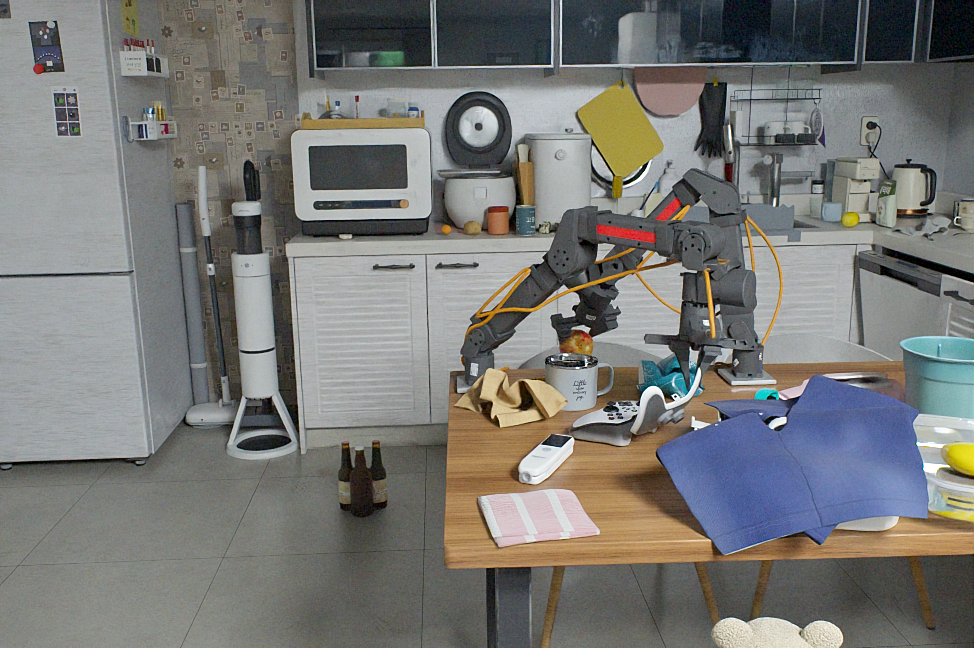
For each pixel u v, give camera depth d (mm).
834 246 3441
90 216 3153
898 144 3948
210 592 2497
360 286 3373
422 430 3566
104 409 3313
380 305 3396
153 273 3482
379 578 2559
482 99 3726
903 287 3082
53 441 3329
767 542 1179
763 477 1180
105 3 3062
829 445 1254
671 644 2223
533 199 3537
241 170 3814
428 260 3364
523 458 1461
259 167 3816
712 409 1685
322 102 3769
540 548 1171
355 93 3768
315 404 3465
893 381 1656
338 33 3388
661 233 1514
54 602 2457
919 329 3022
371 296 3387
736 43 3480
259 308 3415
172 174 3767
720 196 1761
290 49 3716
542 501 1269
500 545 1160
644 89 3777
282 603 2436
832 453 1235
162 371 3561
